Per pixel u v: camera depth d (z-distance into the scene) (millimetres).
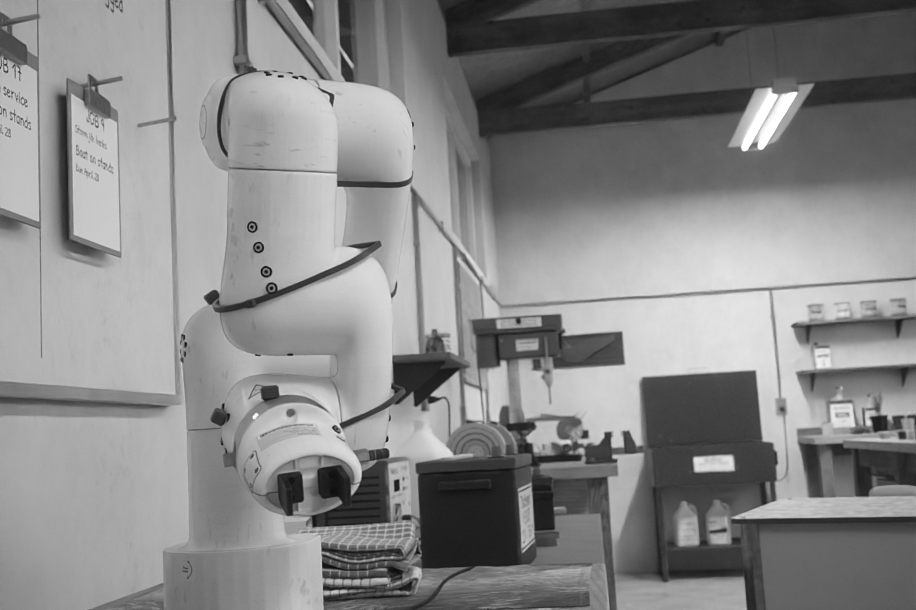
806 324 7775
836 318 7786
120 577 1437
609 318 8123
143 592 1461
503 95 7459
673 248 8120
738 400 7886
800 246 8005
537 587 1299
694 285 8070
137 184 1538
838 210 7999
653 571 7882
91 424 1385
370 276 811
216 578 879
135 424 1518
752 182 8100
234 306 782
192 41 1860
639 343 8074
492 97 7467
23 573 1197
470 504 1903
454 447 3546
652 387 7980
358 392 811
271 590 889
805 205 8033
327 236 798
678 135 8208
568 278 8194
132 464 1499
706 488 7899
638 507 7945
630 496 7961
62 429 1308
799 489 7817
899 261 7904
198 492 917
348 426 812
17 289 1191
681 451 7392
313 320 790
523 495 1986
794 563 1861
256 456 729
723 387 7915
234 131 782
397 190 912
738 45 8226
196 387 925
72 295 1319
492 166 8363
